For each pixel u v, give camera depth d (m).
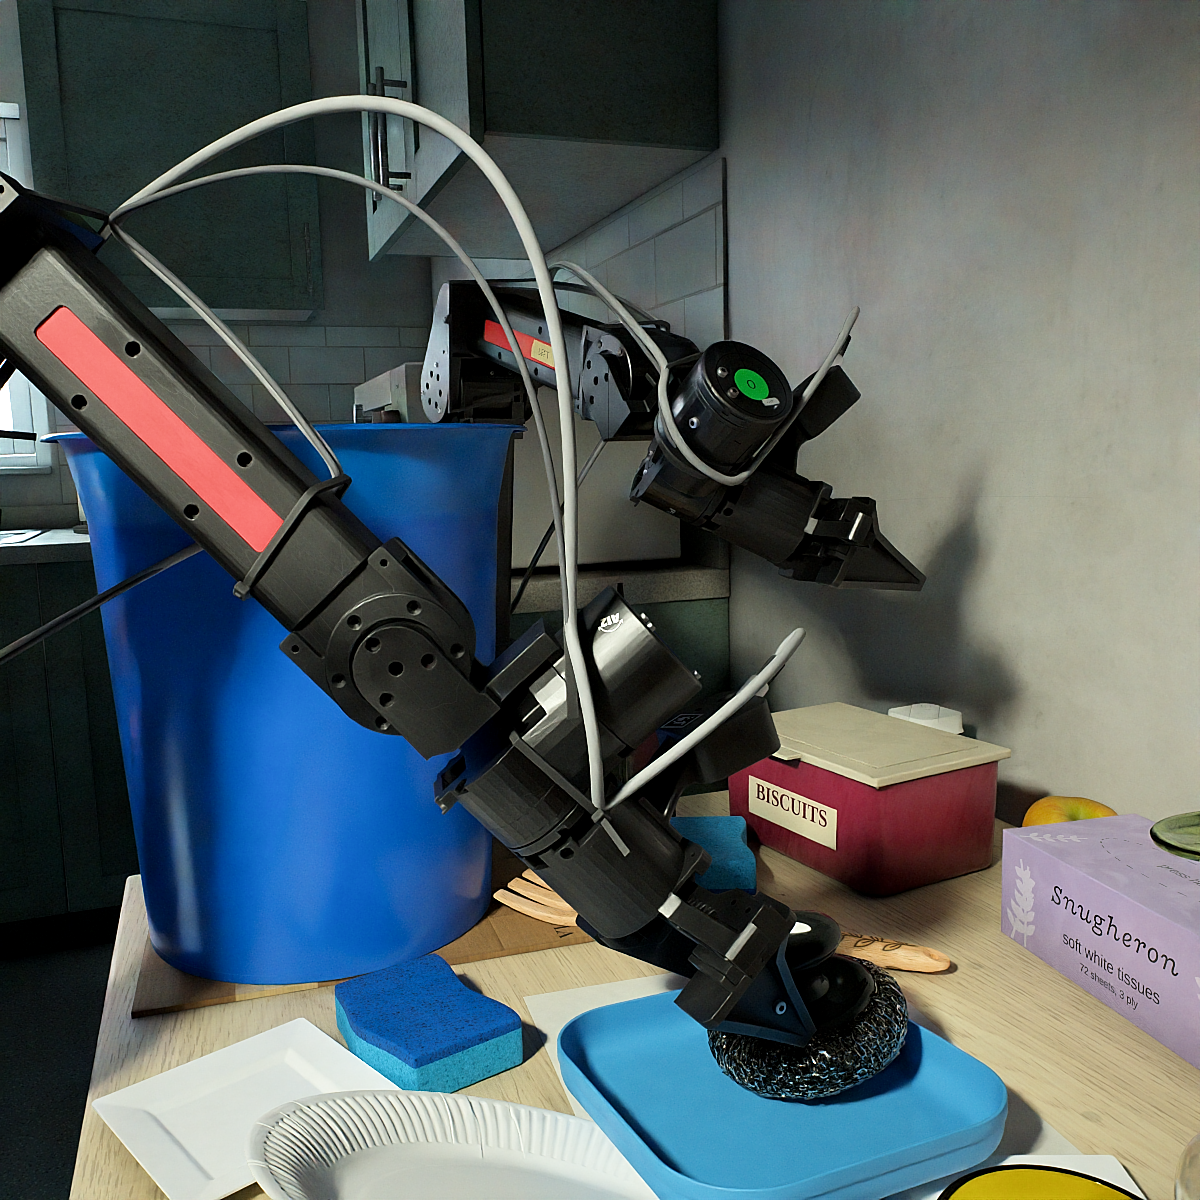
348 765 0.652
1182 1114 0.523
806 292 1.215
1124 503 0.816
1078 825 0.717
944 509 1.015
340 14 2.916
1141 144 0.779
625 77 1.331
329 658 0.451
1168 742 0.793
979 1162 0.466
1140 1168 0.485
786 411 0.648
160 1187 0.476
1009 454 0.928
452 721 0.451
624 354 0.704
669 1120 0.513
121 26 2.470
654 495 0.694
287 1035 0.602
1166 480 0.779
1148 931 0.588
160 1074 0.563
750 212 1.322
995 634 0.961
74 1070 1.957
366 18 1.924
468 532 0.693
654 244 1.581
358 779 0.656
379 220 1.904
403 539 0.650
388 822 0.671
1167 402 0.773
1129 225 0.794
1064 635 0.883
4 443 2.890
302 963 0.666
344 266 2.991
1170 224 0.761
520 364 0.418
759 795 0.881
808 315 1.214
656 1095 0.536
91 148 2.477
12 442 2.897
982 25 0.922
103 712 2.376
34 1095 1.883
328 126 2.937
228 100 2.562
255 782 0.644
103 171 2.490
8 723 2.315
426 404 0.945
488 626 0.734
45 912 2.374
